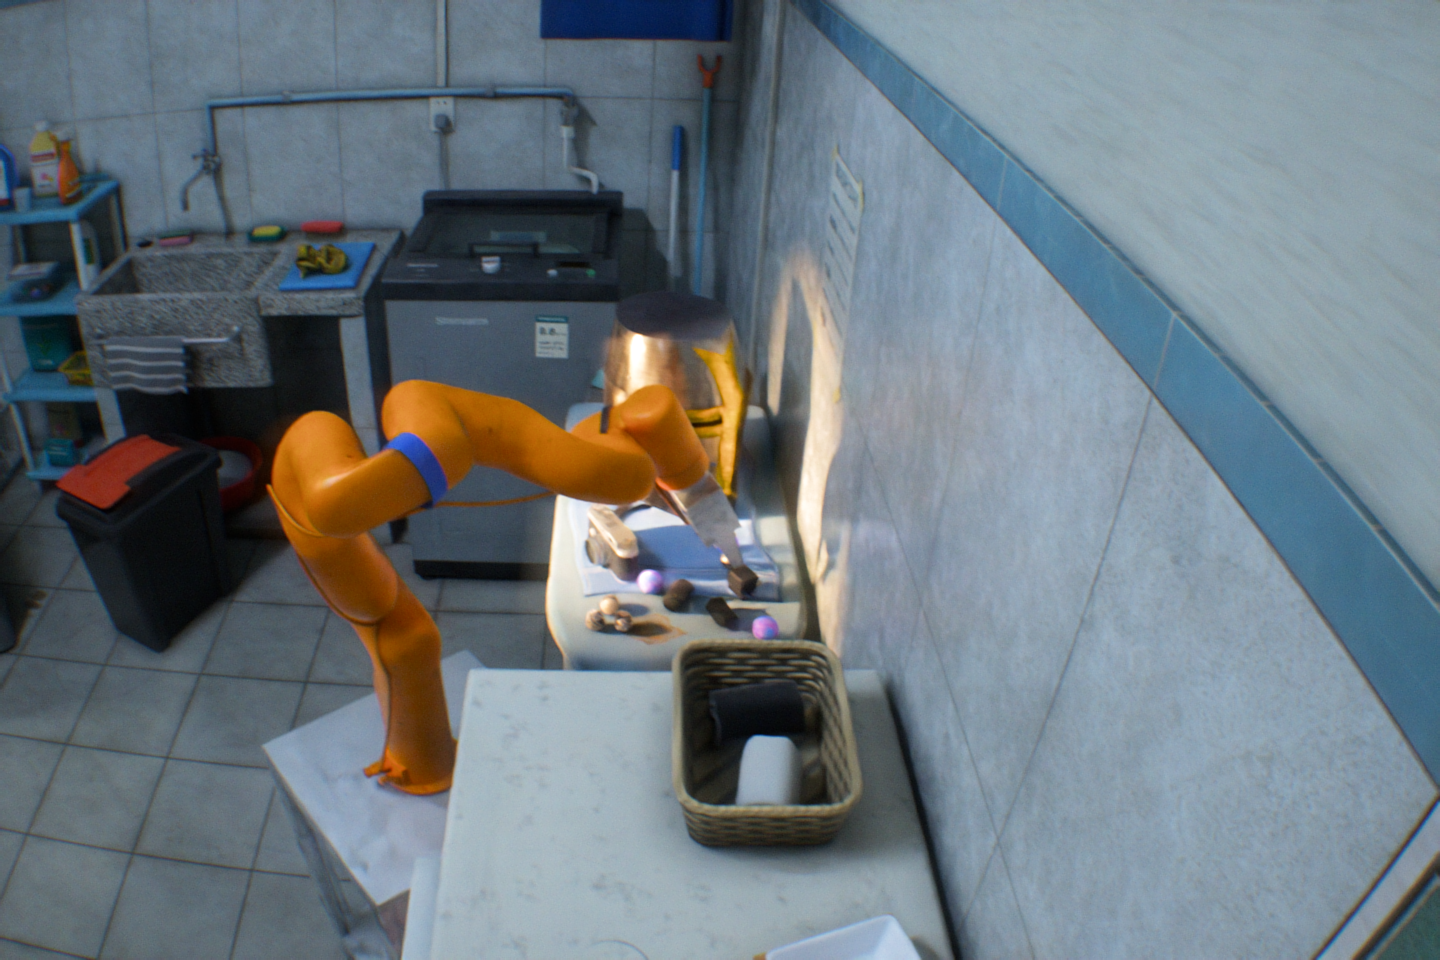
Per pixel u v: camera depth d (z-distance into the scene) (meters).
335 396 3.215
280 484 1.130
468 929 0.792
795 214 1.836
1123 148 0.598
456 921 0.798
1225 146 0.479
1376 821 0.334
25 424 3.149
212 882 1.873
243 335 2.544
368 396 2.688
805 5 1.733
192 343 2.474
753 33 2.524
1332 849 0.359
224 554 2.621
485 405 1.175
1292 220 0.424
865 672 1.110
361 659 2.528
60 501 2.246
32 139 2.637
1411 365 0.344
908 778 0.985
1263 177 0.446
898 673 1.089
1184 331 0.517
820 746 1.001
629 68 2.765
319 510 1.038
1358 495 0.378
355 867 1.275
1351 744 0.358
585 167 2.905
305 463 1.076
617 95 2.803
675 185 2.914
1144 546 0.560
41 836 1.866
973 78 0.881
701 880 0.862
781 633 1.500
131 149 2.710
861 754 1.006
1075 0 0.653
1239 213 0.471
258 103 2.696
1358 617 0.363
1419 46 0.321
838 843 0.907
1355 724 0.357
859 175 1.316
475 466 2.635
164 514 2.369
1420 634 0.323
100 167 2.723
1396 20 0.332
